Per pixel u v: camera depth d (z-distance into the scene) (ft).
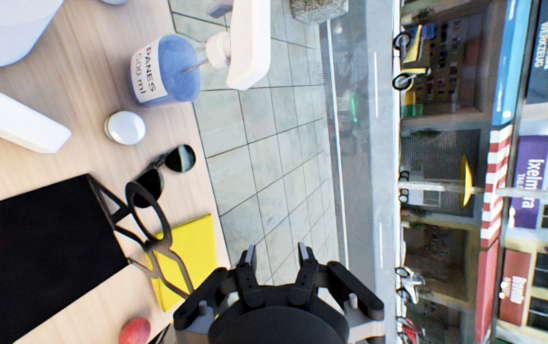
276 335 0.298
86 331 0.920
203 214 1.369
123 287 1.020
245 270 0.606
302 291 0.468
